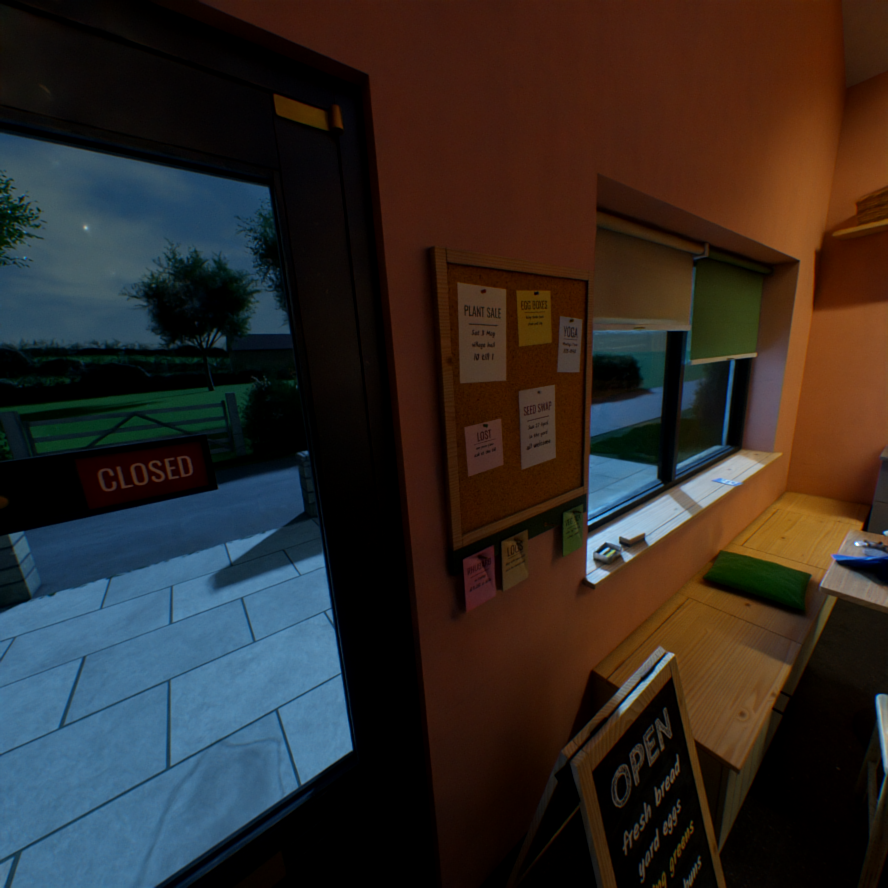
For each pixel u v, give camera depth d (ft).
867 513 8.109
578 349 3.417
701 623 5.219
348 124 2.095
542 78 2.769
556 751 4.368
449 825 3.374
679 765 3.107
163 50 1.603
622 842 2.597
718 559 6.404
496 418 2.917
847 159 7.872
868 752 4.117
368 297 2.309
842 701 5.467
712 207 4.778
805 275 7.889
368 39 2.002
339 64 1.947
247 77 1.791
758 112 5.216
